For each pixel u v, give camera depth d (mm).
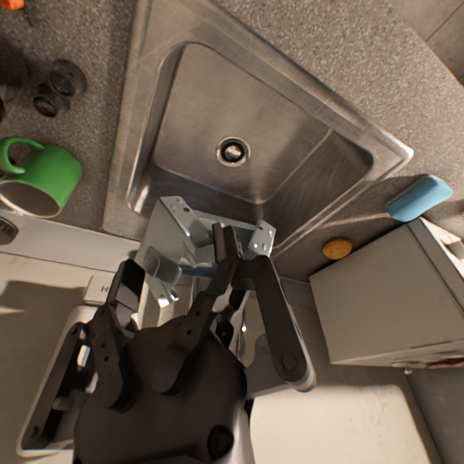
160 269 169
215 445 75
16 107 314
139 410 92
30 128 338
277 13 244
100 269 505
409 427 696
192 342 96
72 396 116
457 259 459
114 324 127
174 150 562
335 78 296
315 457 514
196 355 96
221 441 76
